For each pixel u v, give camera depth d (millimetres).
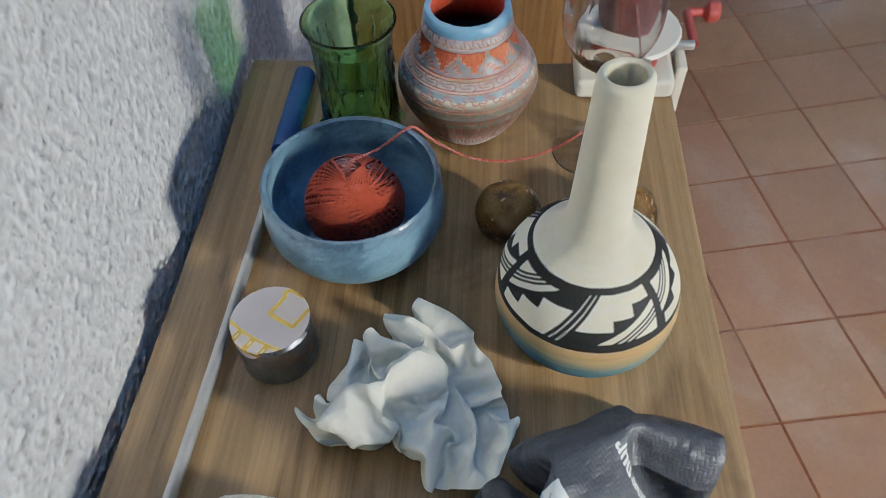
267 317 585
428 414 553
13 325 482
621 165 464
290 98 791
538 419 577
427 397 551
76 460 560
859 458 1404
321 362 615
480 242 687
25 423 499
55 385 529
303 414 562
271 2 998
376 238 583
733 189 1815
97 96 571
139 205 638
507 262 567
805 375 1506
